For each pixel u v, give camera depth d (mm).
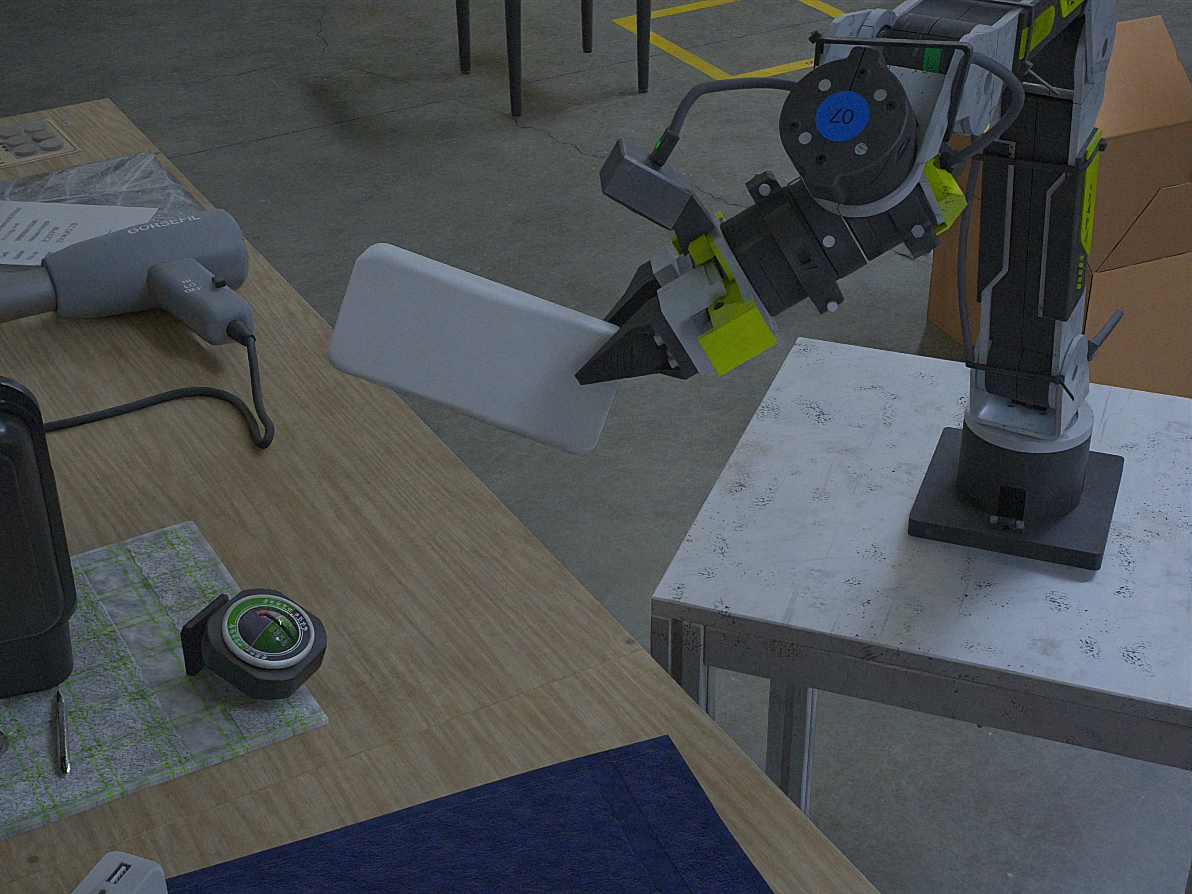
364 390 1585
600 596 2863
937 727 2595
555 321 971
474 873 1095
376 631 1300
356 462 1488
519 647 1283
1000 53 964
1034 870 2361
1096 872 2357
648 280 992
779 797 1153
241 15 5178
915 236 933
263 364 1626
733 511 1433
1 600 1124
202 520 1420
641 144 4375
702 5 5212
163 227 1685
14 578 1115
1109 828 2424
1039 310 1287
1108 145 3590
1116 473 1446
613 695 1238
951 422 1542
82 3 5273
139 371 1617
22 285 1636
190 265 1664
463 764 1182
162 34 5050
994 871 2360
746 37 4988
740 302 907
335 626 1305
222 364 1626
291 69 4817
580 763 1175
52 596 1143
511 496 3103
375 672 1261
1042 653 1281
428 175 4234
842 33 943
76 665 1265
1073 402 1361
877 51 887
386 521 1416
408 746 1197
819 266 941
